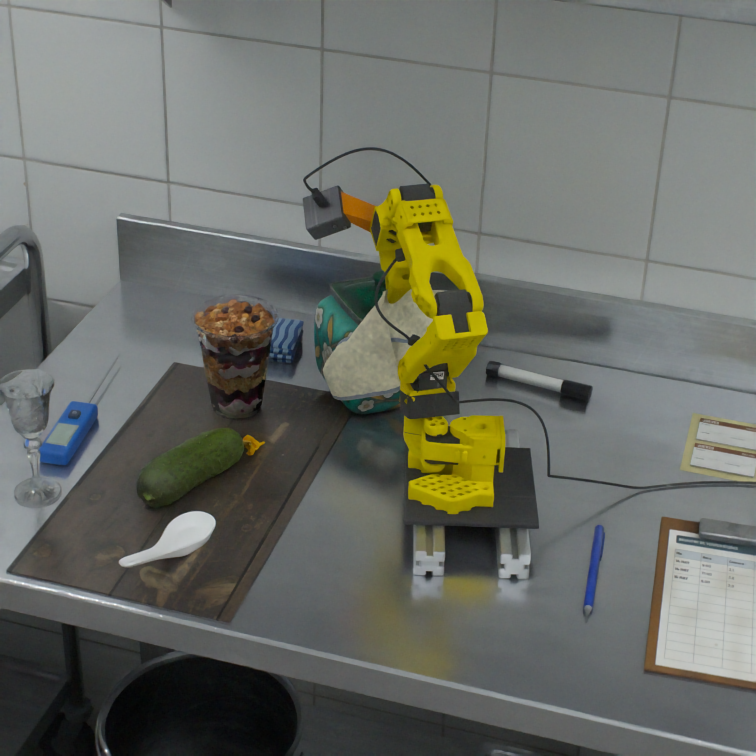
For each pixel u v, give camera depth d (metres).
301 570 1.529
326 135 1.854
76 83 1.920
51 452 1.659
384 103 1.810
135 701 1.998
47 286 2.095
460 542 1.576
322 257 1.919
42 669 2.400
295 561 1.541
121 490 1.629
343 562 1.542
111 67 1.893
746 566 1.549
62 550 1.540
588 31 1.695
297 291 1.955
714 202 1.752
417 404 1.559
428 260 1.481
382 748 2.209
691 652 1.438
